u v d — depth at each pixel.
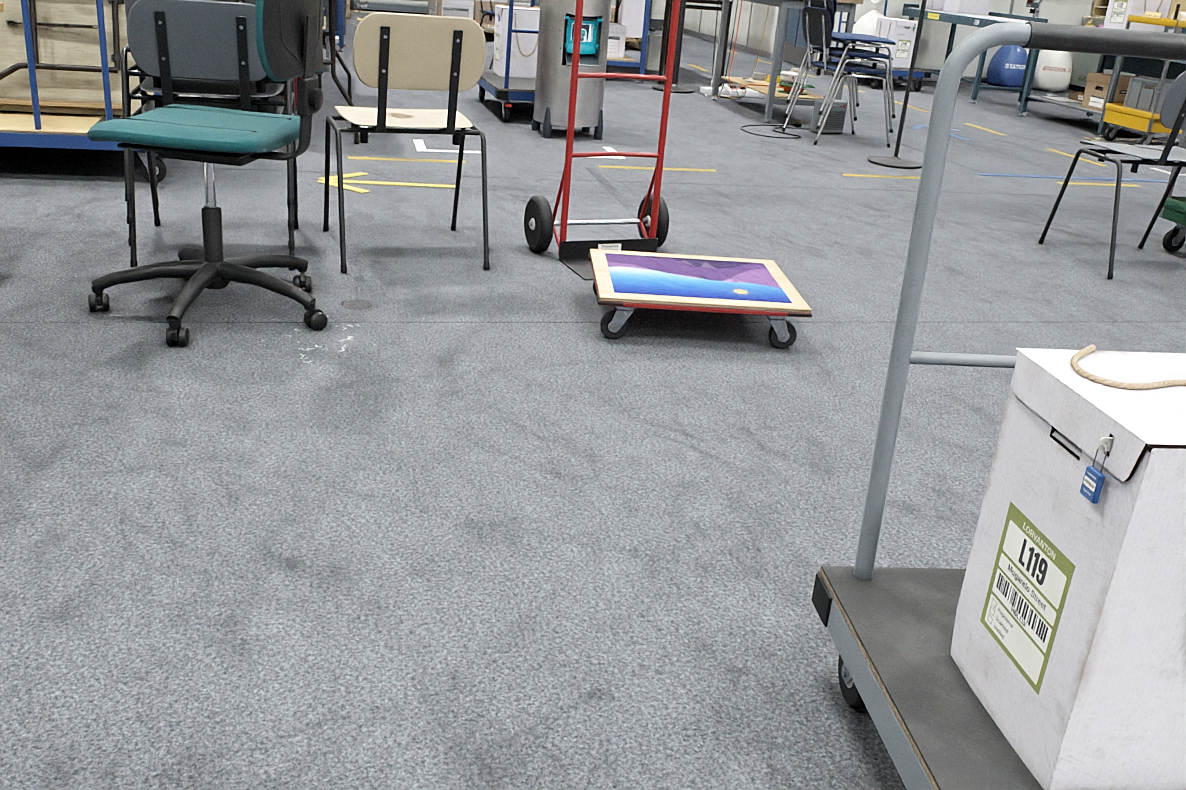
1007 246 4.449
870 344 3.136
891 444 1.471
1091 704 1.113
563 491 2.139
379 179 4.690
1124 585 1.059
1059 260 4.292
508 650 1.645
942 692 1.308
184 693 1.496
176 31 3.031
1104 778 1.156
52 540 1.828
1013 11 11.219
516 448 2.304
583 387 2.654
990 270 4.055
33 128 4.113
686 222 4.392
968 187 5.650
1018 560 1.221
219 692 1.503
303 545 1.877
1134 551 1.045
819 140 6.777
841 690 1.604
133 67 3.257
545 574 1.852
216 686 1.514
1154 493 1.020
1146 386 1.131
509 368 2.733
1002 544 1.257
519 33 6.833
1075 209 5.318
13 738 1.389
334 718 1.473
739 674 1.635
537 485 2.154
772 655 1.686
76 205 3.880
